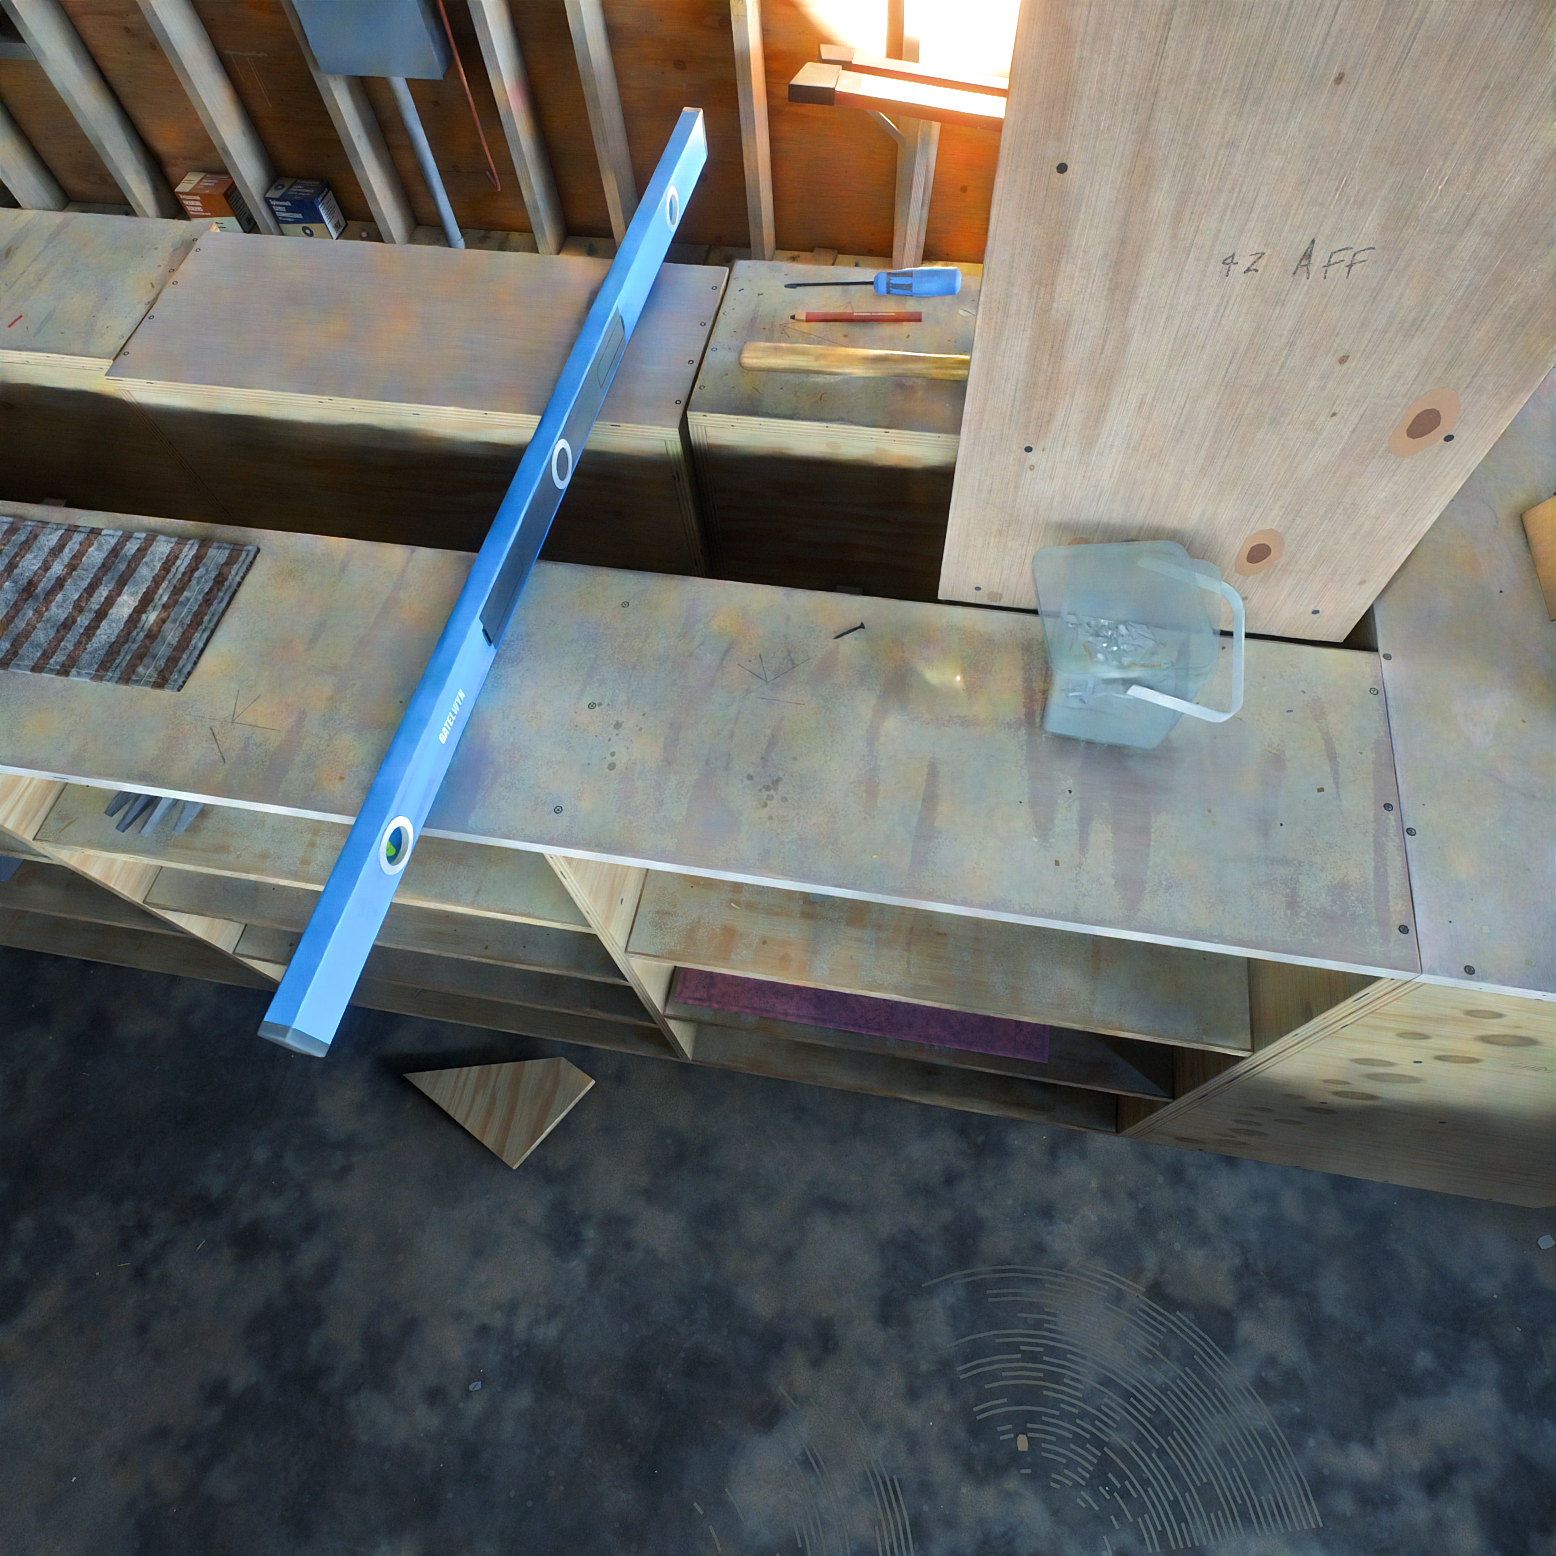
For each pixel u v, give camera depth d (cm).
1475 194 54.4
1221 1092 115.5
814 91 198.2
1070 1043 127.2
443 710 83.9
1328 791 81.6
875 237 263.7
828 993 131.3
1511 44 48.2
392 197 270.5
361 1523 139.3
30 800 108.7
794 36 224.8
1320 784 81.9
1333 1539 133.8
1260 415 69.2
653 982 123.5
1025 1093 152.0
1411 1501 135.4
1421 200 55.1
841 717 87.2
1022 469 77.3
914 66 205.0
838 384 108.1
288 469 123.9
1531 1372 142.0
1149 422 71.4
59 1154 165.8
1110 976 104.0
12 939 171.9
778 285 116.9
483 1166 161.9
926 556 120.8
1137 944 105.6
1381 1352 144.0
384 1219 158.6
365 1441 144.1
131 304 120.5
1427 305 60.3
